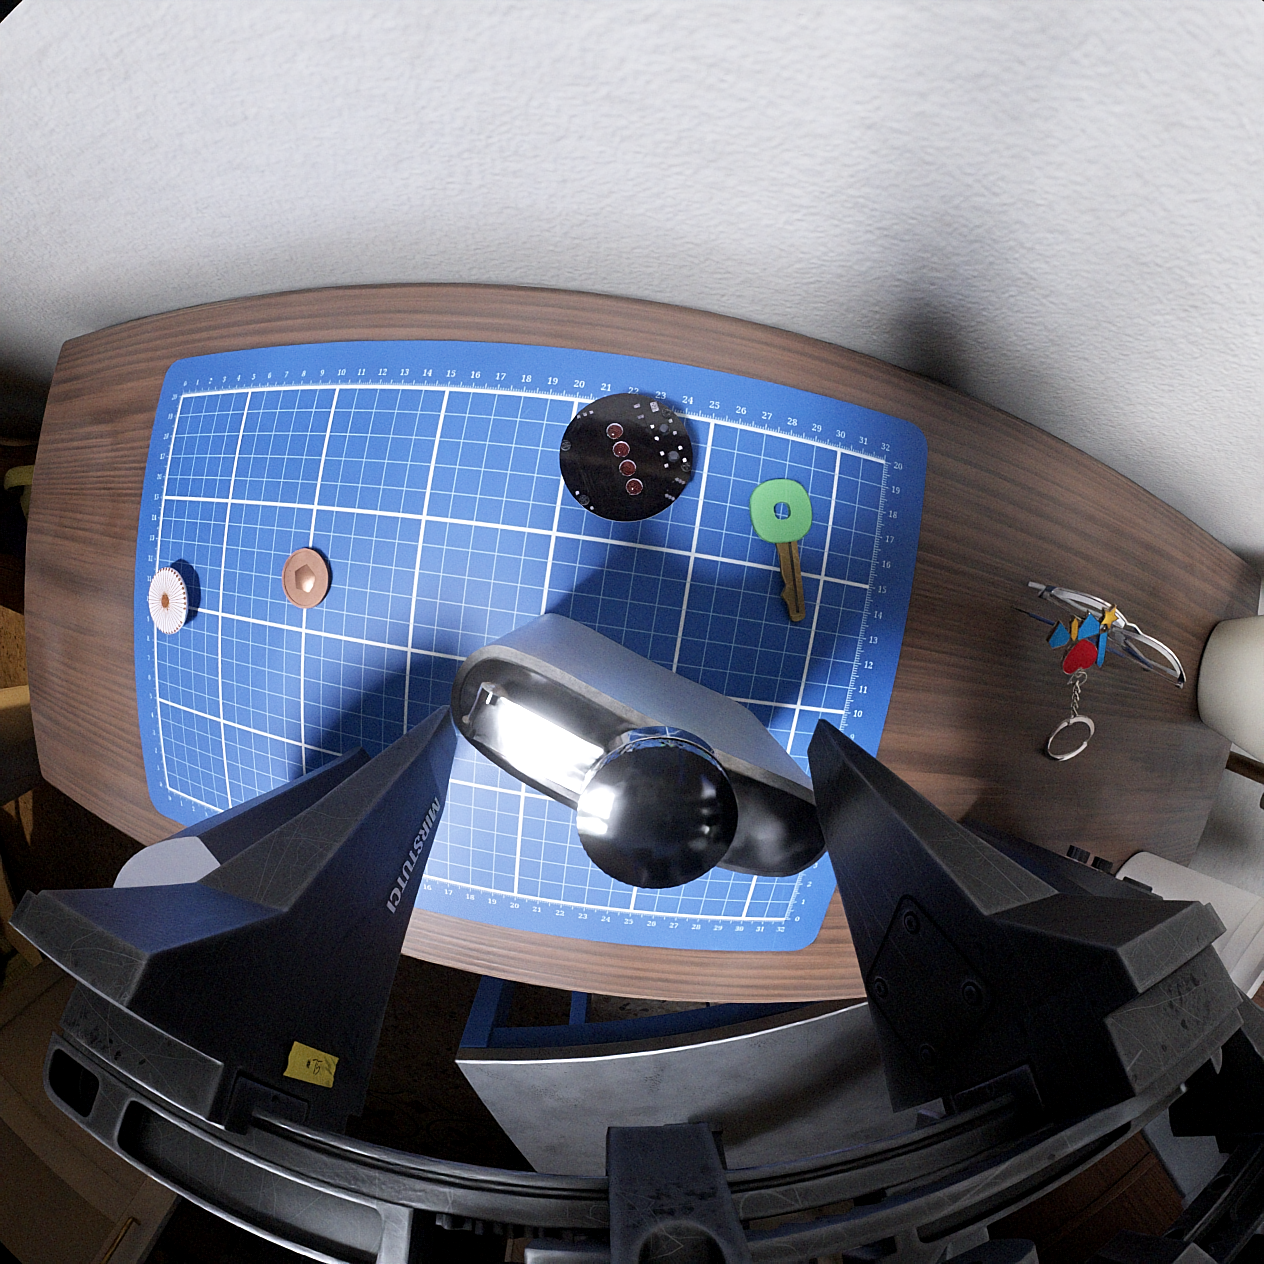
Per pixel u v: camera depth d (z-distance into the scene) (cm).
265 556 16.8
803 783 10.6
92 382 15.1
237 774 17.9
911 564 17.8
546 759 9.0
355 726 17.8
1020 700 19.0
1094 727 19.5
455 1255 146.0
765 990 20.4
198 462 16.1
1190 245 5.3
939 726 19.0
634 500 16.2
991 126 5.8
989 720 19.1
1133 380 12.4
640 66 6.8
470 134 9.3
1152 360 10.6
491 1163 123.1
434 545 17.1
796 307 17.2
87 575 16.5
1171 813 20.9
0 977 69.8
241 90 5.3
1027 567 18.3
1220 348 7.7
